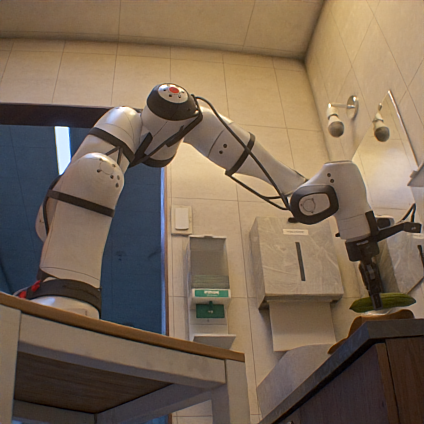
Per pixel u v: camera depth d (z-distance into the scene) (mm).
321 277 1731
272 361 1643
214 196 1986
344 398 872
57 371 775
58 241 893
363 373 811
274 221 1831
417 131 1500
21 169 3125
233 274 1806
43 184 3261
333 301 1780
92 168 912
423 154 1464
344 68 2061
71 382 824
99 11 2269
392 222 1160
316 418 990
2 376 528
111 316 4960
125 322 5094
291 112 2332
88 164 915
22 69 2214
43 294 823
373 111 1799
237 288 1777
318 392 994
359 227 1158
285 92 2406
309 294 1688
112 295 4589
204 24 2378
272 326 1673
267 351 1661
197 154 2092
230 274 1804
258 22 2385
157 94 1151
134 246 3934
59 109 2131
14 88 2139
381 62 1737
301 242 1799
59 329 608
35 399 917
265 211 1986
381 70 1738
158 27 2373
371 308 1182
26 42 2325
